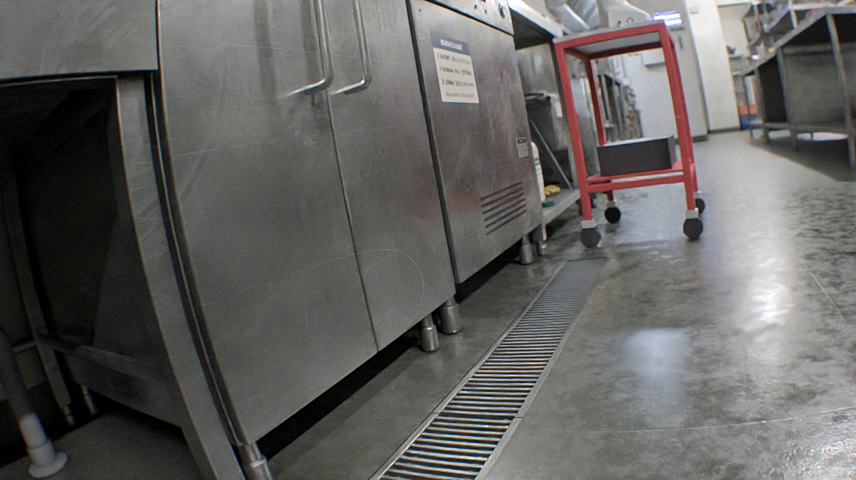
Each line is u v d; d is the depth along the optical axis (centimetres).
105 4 36.2
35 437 56.1
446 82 106.3
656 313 98.2
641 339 87.5
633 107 677.5
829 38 307.4
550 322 107.4
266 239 57.6
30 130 52.7
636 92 728.0
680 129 146.5
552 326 104.0
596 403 69.1
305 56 66.4
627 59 722.4
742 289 99.0
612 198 199.7
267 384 54.4
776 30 444.8
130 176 41.9
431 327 100.9
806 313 78.2
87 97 50.4
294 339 59.9
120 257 53.9
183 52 46.8
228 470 47.9
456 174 106.4
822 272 94.9
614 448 56.9
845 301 77.2
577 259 155.3
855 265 92.5
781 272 102.5
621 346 86.6
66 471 57.7
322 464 63.5
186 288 48.2
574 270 144.7
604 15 162.8
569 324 104.1
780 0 356.9
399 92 89.4
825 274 93.3
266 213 58.0
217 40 51.4
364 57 71.7
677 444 54.1
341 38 74.4
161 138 45.7
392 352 104.5
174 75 45.7
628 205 239.6
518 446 62.1
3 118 42.0
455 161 106.6
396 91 88.5
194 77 48.4
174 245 47.6
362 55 71.7
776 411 53.6
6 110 40.1
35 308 72.1
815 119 349.7
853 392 50.3
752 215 165.6
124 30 38.8
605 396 70.5
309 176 65.9
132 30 39.8
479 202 116.0
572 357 86.6
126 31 39.1
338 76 73.2
